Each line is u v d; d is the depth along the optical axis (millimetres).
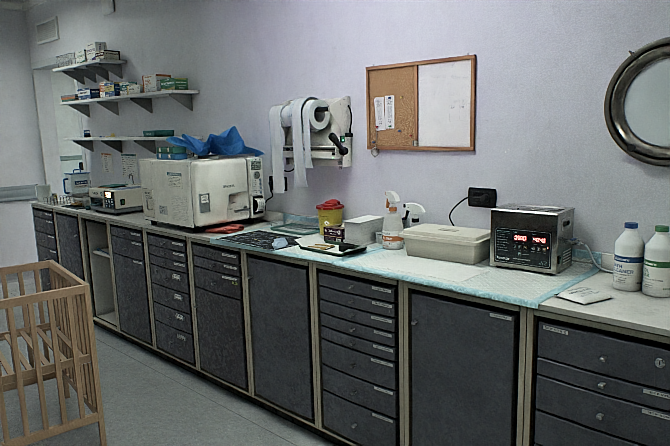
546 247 2109
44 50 5494
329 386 2575
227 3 3497
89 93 4532
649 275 1848
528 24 2245
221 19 3561
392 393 2318
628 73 2004
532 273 2162
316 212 3232
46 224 4673
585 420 1769
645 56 1955
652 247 1830
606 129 2105
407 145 2718
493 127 2413
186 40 3853
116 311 4023
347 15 2865
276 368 2819
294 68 3181
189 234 3185
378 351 2333
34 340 2477
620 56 2036
